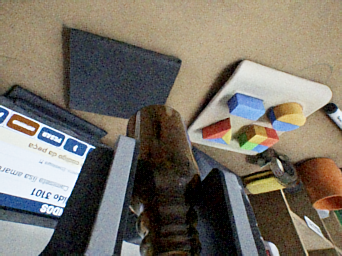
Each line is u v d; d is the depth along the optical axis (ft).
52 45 1.128
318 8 1.055
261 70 1.216
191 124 1.541
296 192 3.336
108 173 0.220
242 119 1.482
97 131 1.546
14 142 1.313
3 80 1.270
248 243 0.222
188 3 1.004
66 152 1.470
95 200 0.202
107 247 0.167
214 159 1.902
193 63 1.216
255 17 1.061
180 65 1.160
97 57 1.111
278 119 1.352
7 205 1.302
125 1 0.992
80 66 1.145
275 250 2.087
